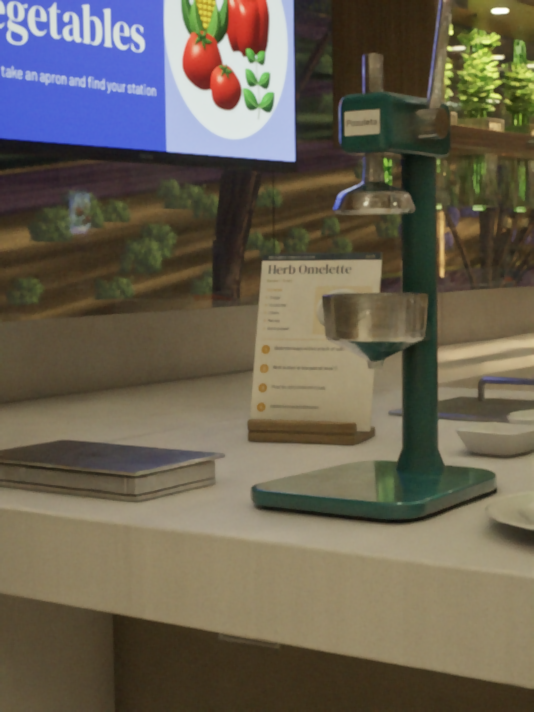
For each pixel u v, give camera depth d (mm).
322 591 1046
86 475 1272
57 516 1197
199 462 1312
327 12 2777
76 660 1501
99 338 2254
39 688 1456
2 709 1413
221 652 1463
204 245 2478
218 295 2516
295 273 1671
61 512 1199
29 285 2127
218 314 2512
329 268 1657
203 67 2017
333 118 2796
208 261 2489
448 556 1006
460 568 979
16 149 1721
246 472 1401
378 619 1020
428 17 2660
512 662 961
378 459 1475
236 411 1935
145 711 1529
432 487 1191
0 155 2069
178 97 1973
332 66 2789
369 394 1612
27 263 2122
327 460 1473
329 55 2788
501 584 961
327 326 1208
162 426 1780
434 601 992
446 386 2345
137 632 1527
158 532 1133
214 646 1468
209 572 1106
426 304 1206
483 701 1291
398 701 1344
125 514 1185
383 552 1022
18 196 2101
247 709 1449
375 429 1721
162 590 1136
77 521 1184
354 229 2888
